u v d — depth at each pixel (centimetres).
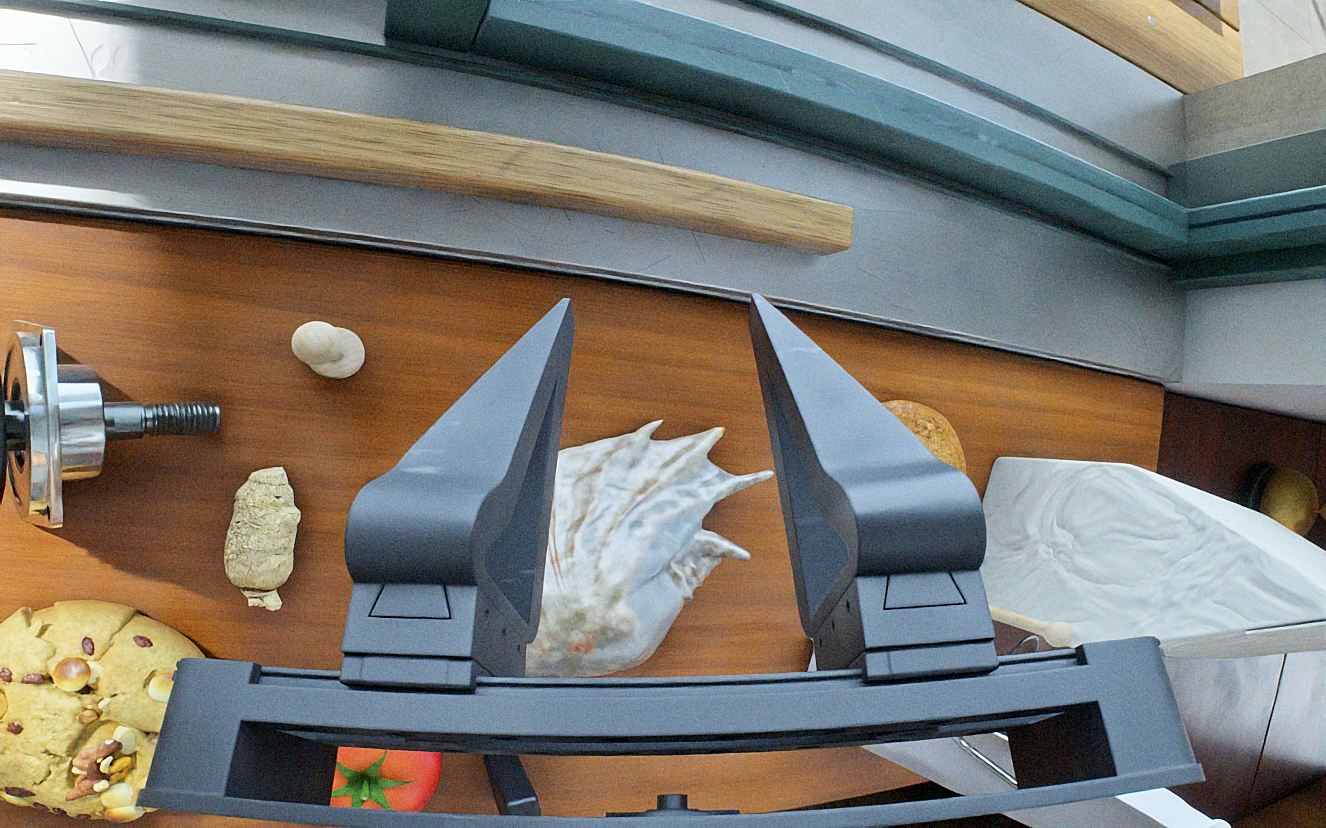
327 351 16.7
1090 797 7.9
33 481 17.5
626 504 28.9
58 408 17.4
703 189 28.4
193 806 8.0
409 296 27.7
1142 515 30.2
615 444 30.5
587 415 30.6
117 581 23.6
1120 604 29.7
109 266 23.2
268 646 25.8
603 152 26.9
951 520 10.1
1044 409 41.4
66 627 20.8
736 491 31.4
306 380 26.3
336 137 23.0
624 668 27.4
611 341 30.9
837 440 12.0
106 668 20.7
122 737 20.6
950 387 38.3
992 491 39.0
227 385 25.1
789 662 35.0
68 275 22.6
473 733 9.0
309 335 16.5
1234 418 56.1
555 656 25.6
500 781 25.8
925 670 9.5
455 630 9.8
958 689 9.3
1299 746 67.8
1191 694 56.1
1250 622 24.2
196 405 23.6
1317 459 64.2
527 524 14.1
